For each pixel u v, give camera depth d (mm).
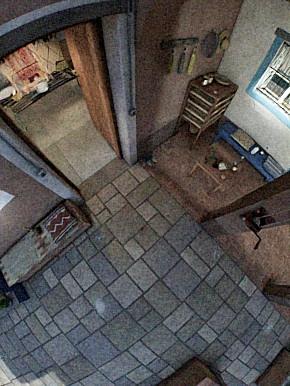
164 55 1134
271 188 963
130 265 1998
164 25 780
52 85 3616
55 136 2825
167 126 2392
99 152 2672
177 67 1381
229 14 976
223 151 2143
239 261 2008
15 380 1026
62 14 430
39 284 1821
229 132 2373
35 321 1592
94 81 1461
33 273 1787
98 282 1893
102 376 1328
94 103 1973
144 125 1898
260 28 975
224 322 1667
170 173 2537
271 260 1990
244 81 1731
